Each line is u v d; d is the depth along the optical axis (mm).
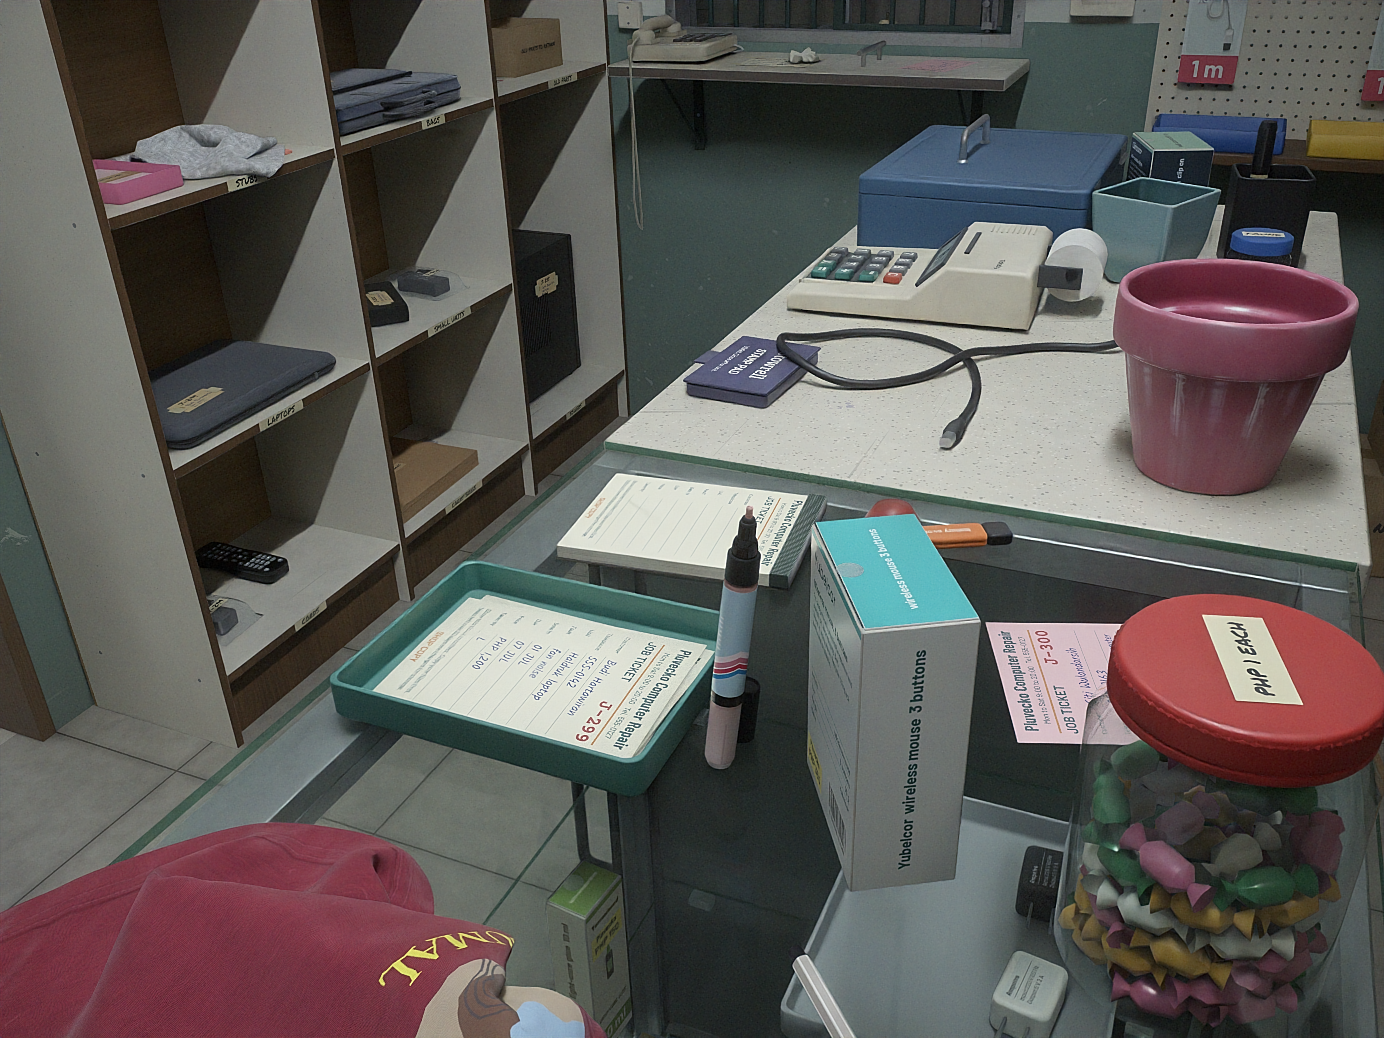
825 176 2751
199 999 426
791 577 710
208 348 2190
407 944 422
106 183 1692
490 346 2705
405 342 2294
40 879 1798
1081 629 664
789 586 707
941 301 1088
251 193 2139
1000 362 1019
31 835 1882
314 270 2161
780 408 947
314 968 420
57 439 1871
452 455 2654
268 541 2405
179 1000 426
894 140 2652
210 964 433
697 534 752
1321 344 723
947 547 744
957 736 467
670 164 2892
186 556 1873
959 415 904
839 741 494
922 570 473
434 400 2843
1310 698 381
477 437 2819
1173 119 2379
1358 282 2408
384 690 623
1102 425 901
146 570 1930
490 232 2569
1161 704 384
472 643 658
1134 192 1204
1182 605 430
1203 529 758
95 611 2040
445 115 2289
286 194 2109
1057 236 1228
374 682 636
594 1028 416
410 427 2882
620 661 639
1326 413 908
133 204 1704
